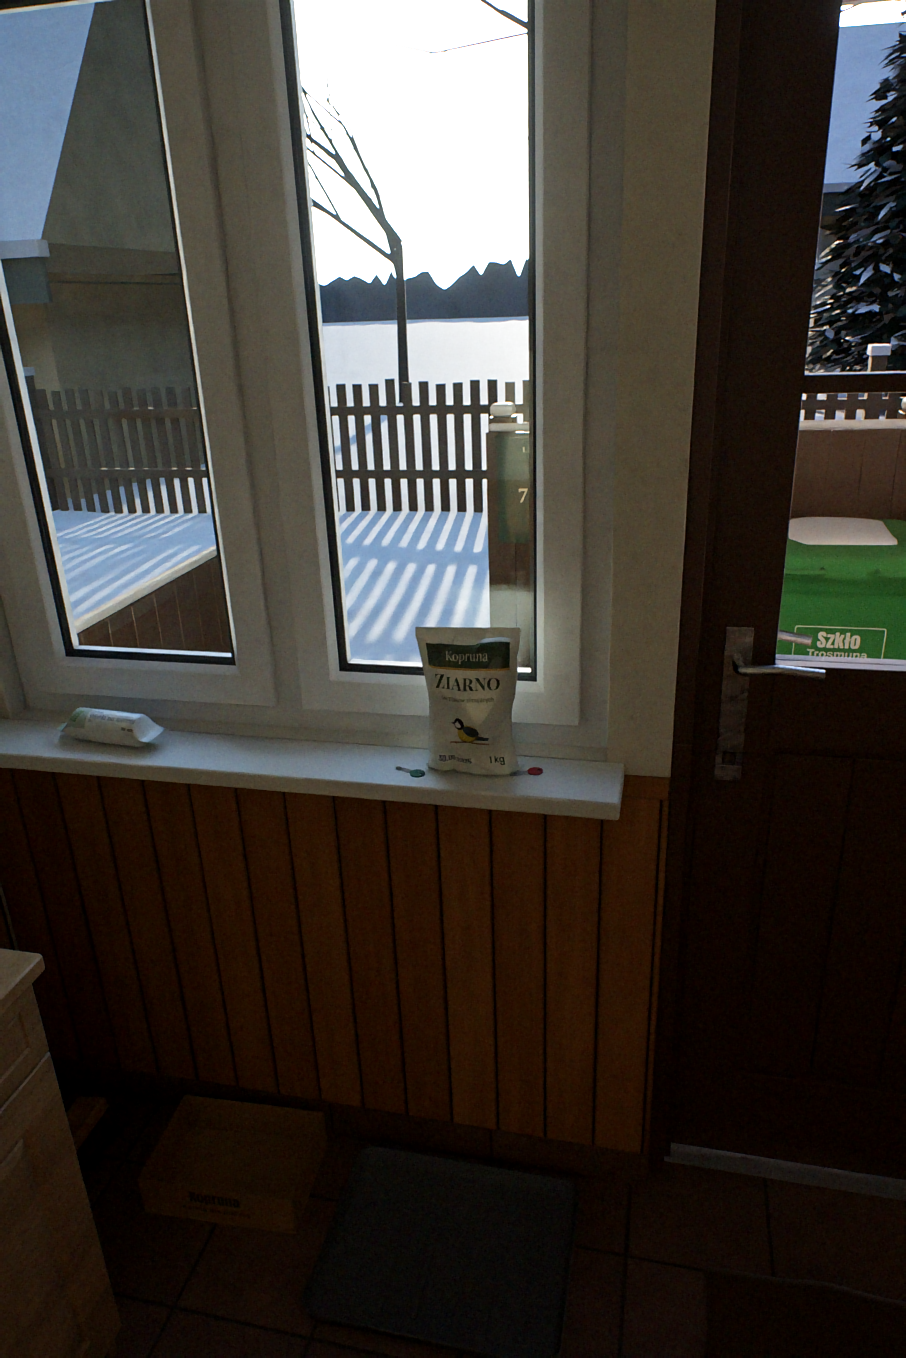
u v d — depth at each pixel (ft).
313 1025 5.953
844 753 4.826
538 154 3.890
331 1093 6.151
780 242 3.982
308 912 5.604
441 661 4.508
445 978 5.574
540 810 4.469
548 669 4.738
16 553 5.212
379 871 5.364
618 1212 5.645
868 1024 5.392
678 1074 5.817
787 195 3.911
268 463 4.726
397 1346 4.969
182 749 5.075
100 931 6.072
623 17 3.672
